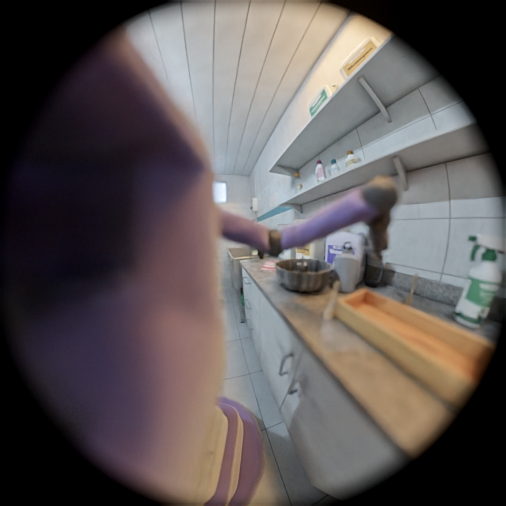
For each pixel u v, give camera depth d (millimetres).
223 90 491
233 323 1306
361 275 379
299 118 603
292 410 227
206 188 101
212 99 563
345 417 71
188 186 85
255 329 738
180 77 305
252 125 930
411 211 205
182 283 95
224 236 271
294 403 224
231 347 942
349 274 323
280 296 383
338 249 435
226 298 1945
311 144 488
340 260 347
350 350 136
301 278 349
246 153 1473
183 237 91
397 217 260
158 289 77
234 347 943
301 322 243
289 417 236
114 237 60
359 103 167
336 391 109
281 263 557
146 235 67
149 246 69
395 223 272
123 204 57
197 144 65
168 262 83
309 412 152
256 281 539
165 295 82
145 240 67
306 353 211
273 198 1342
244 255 2430
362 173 293
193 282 103
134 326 51
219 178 2091
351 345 145
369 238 146
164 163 64
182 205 85
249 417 300
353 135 318
